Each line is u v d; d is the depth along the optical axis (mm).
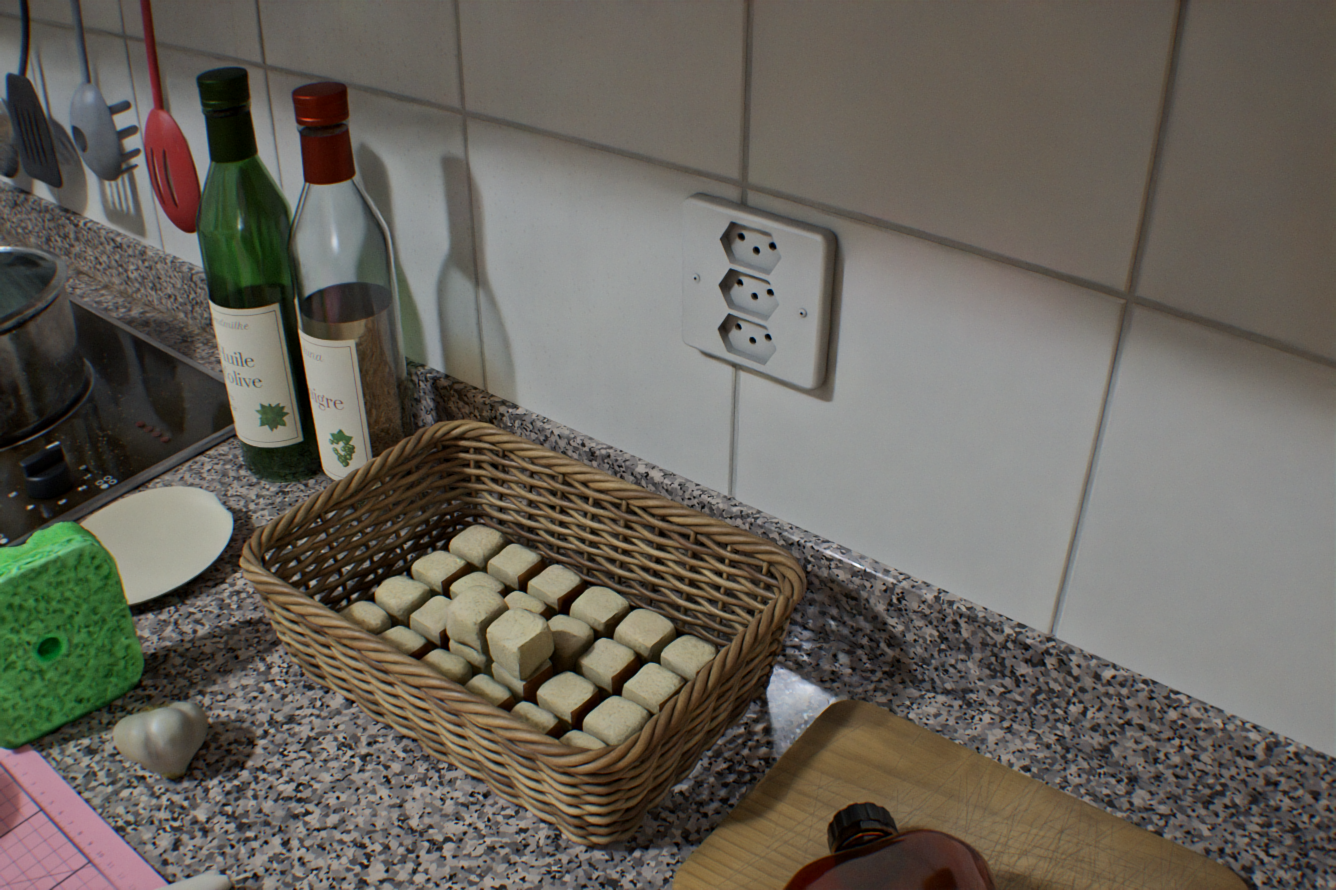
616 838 569
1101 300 516
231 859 560
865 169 561
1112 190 490
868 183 563
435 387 835
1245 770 561
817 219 590
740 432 688
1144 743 594
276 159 853
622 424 747
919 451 616
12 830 562
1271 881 547
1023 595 614
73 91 1008
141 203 1011
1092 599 588
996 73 498
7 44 1059
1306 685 531
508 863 566
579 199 684
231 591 731
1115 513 559
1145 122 468
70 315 900
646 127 630
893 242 569
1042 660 612
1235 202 459
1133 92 465
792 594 608
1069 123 488
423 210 774
